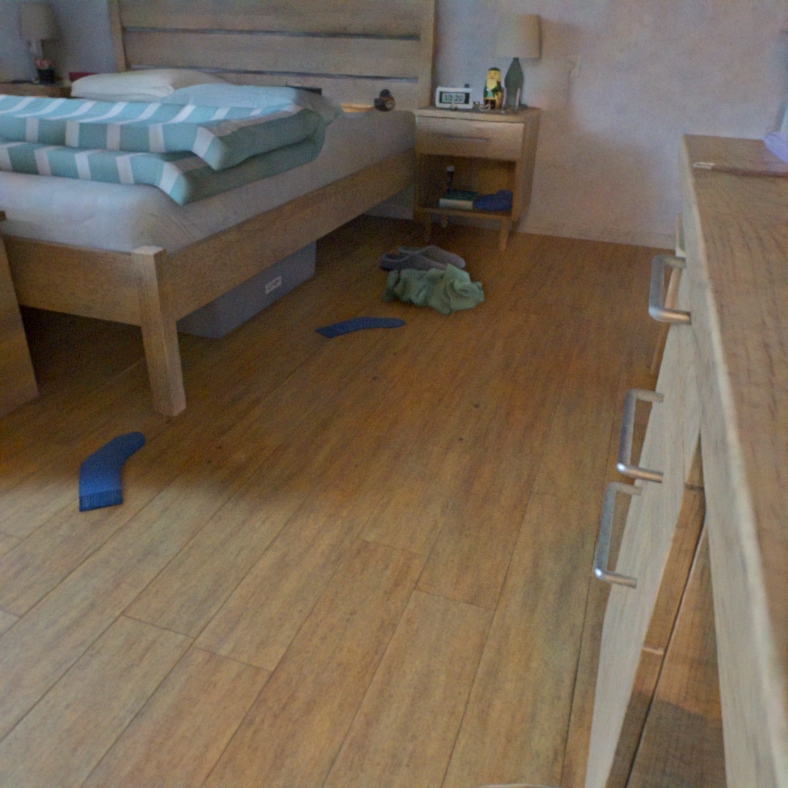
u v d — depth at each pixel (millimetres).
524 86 3034
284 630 1095
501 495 1429
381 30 3080
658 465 672
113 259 1540
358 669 1033
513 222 3214
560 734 945
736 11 2672
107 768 883
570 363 2007
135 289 1556
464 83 3110
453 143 2822
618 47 2854
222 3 3259
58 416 1661
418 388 1842
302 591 1172
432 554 1263
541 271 2767
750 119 2809
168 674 1016
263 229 1934
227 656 1047
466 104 2852
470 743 930
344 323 2208
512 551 1277
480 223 3345
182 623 1102
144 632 1083
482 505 1398
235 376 1874
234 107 2089
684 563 498
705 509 475
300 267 2514
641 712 570
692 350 567
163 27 3404
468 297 2285
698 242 361
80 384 1809
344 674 1024
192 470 1478
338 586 1185
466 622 1121
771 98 2755
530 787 408
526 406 1771
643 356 2065
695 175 525
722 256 332
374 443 1594
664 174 3001
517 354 2052
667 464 596
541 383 1888
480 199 3009
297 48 3235
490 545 1290
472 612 1140
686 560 496
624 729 584
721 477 183
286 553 1255
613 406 1783
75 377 1843
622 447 650
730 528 161
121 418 1661
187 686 997
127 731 931
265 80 3350
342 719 957
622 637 711
